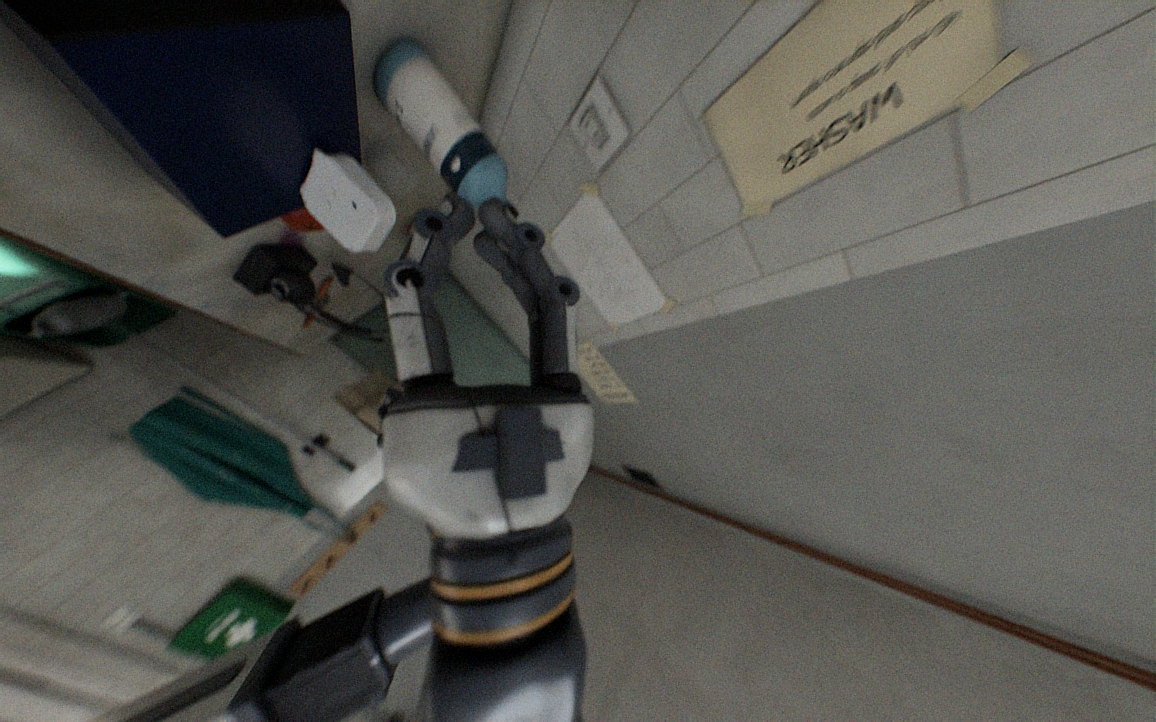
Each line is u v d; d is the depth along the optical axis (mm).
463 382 1244
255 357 1509
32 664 1841
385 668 290
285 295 478
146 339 1326
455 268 1169
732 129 368
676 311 637
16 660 1813
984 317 354
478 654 93
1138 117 224
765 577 1175
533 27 423
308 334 857
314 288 514
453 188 416
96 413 1246
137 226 311
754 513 1107
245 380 1486
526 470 94
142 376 1315
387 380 1005
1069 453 397
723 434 861
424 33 360
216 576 1403
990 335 362
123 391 1286
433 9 344
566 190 587
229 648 1331
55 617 1172
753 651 1041
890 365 455
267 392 1526
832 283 424
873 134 305
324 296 718
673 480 1376
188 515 1366
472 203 428
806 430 654
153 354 1334
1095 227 268
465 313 1262
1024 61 234
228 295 492
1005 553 569
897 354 438
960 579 694
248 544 1464
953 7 235
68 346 1218
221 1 184
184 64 185
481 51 447
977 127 268
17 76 191
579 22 387
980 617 710
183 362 1380
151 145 206
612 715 1161
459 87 476
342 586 1649
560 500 113
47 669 1867
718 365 676
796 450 720
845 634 936
